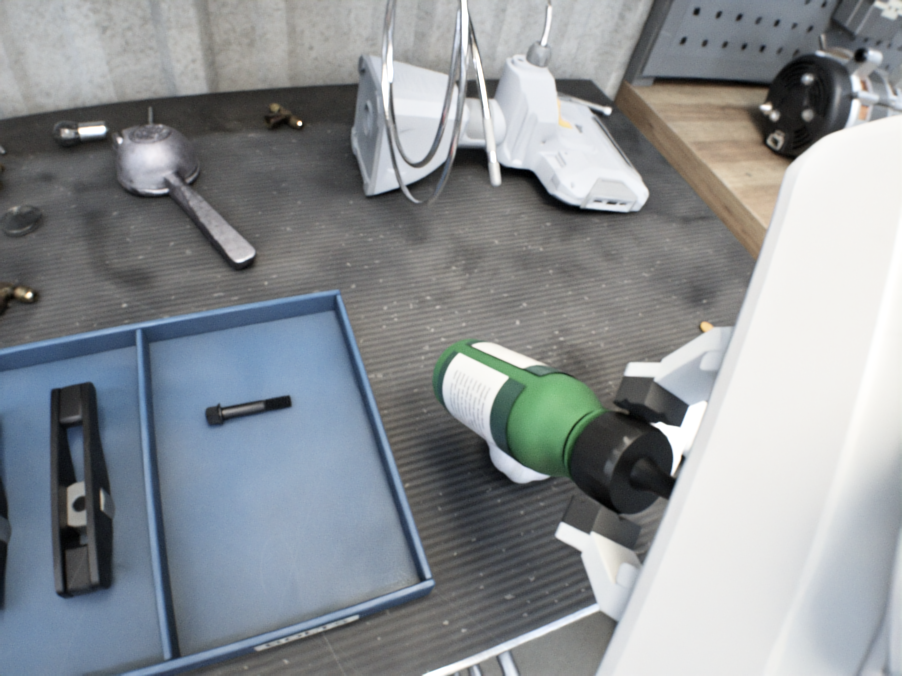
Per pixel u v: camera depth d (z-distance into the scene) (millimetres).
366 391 316
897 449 86
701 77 685
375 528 286
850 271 110
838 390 100
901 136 112
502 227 457
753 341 124
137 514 267
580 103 602
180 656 232
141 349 306
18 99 451
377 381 345
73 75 463
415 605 270
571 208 490
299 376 333
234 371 328
